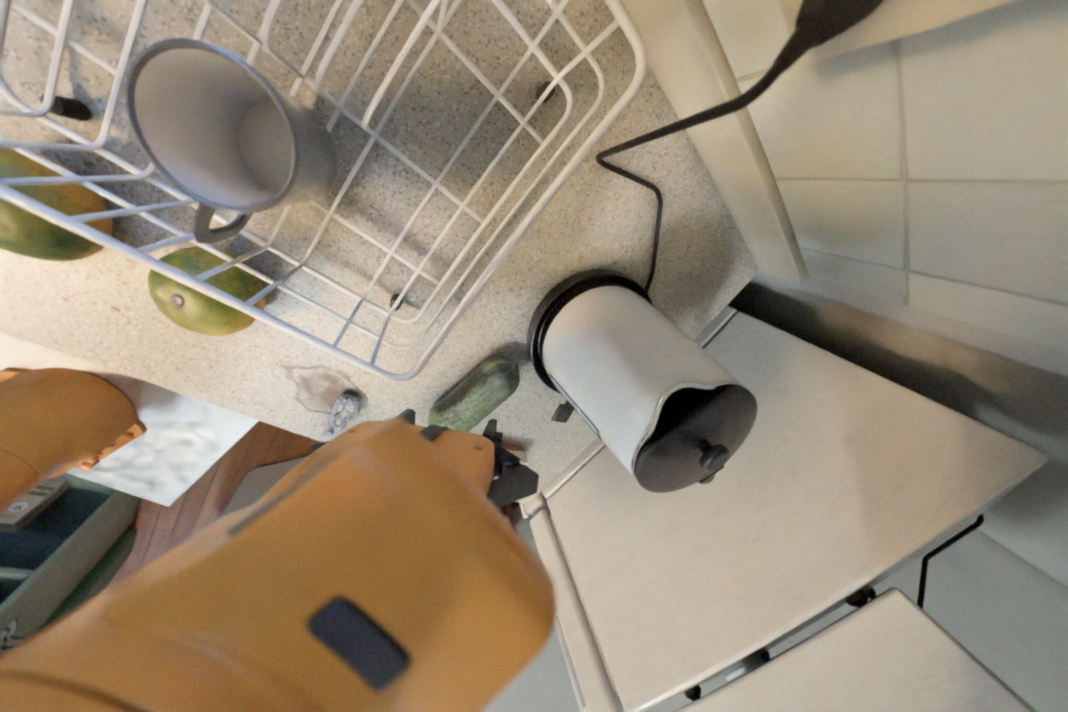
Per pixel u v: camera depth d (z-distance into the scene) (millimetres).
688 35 214
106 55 174
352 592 53
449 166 253
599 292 332
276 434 1342
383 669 52
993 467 225
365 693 52
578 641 423
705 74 233
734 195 338
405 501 57
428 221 291
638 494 471
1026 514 416
